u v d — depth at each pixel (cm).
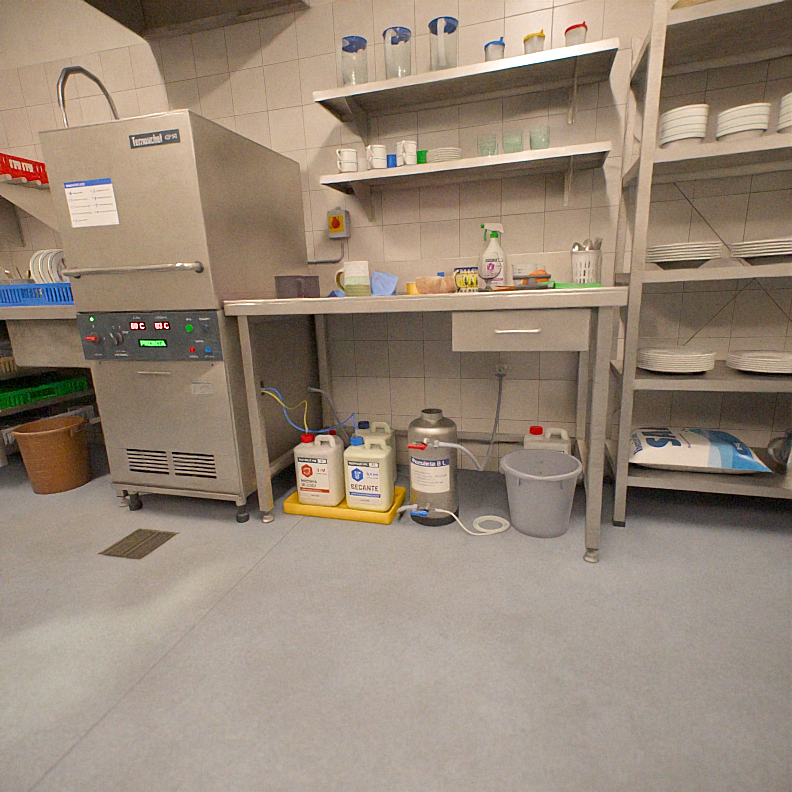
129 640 131.2
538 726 101.1
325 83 214.7
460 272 173.9
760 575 148.1
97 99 249.1
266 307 166.2
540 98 192.3
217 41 224.4
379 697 109.4
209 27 222.1
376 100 199.9
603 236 197.0
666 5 140.2
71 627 137.7
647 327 200.2
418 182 212.5
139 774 95.4
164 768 96.2
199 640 129.7
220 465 185.7
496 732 100.1
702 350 175.2
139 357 183.1
